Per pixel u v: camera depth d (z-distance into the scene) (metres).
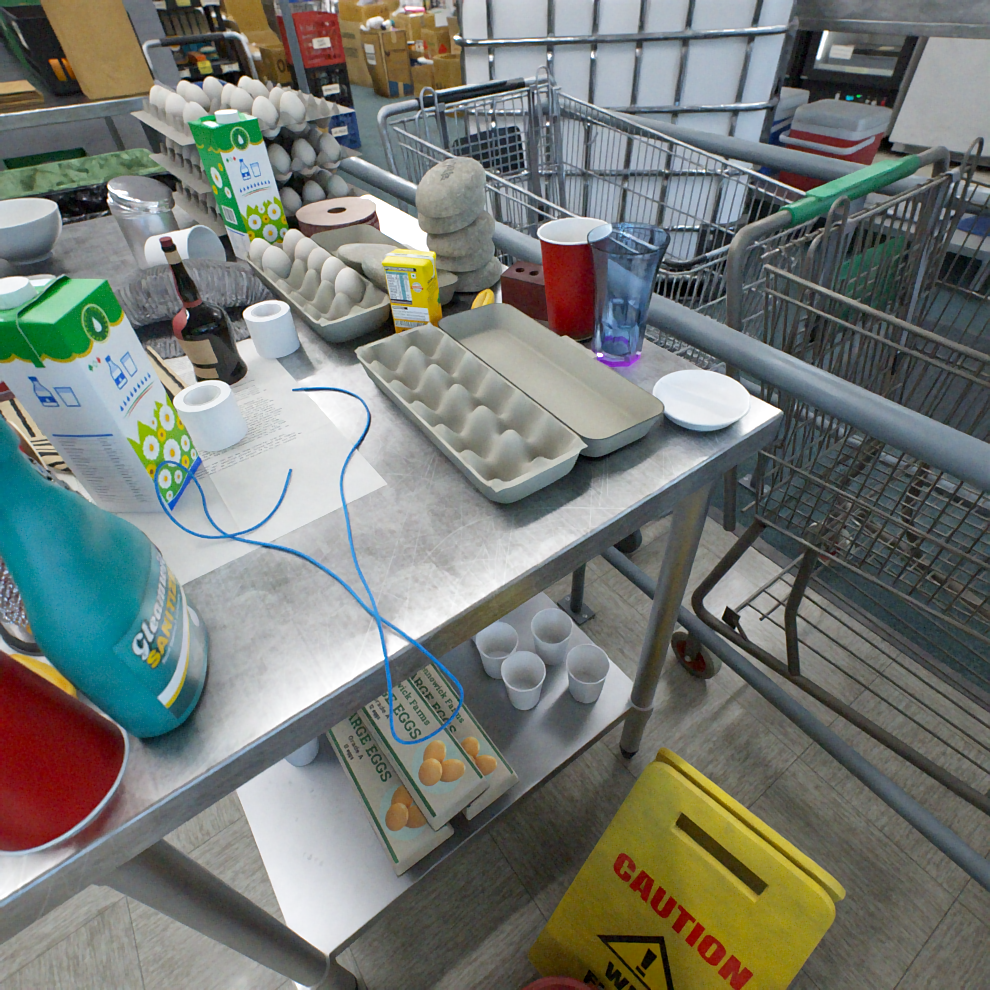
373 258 0.762
